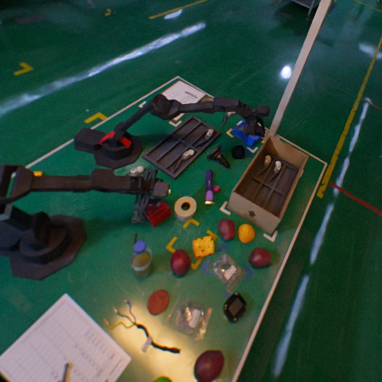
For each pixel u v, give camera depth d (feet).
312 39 3.838
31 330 2.631
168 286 3.163
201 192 4.130
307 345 5.136
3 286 2.812
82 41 9.985
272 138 4.728
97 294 2.954
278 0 18.766
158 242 3.472
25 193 2.305
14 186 2.270
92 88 8.434
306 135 9.415
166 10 13.446
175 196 3.976
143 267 2.916
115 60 9.685
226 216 3.956
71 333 2.688
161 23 12.401
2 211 2.433
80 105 7.839
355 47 16.246
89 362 2.578
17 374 2.380
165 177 4.156
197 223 3.771
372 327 5.637
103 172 2.792
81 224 3.372
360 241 6.987
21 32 9.485
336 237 6.895
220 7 15.384
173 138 4.703
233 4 16.188
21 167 2.401
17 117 7.049
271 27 15.189
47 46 9.303
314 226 6.961
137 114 3.711
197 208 3.930
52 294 2.864
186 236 3.612
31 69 8.361
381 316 5.833
